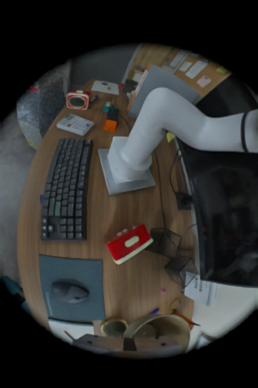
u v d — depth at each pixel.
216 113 0.187
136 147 0.243
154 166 0.448
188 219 0.447
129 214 0.341
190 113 0.141
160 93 0.127
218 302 0.256
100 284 0.240
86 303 0.202
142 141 0.221
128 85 0.507
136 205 0.361
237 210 0.164
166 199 0.423
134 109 0.445
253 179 0.134
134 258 0.306
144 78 0.286
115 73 1.029
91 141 0.341
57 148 0.272
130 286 0.273
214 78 0.241
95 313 0.198
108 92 0.507
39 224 0.218
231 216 0.175
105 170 0.338
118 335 0.149
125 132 0.440
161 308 0.281
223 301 0.239
